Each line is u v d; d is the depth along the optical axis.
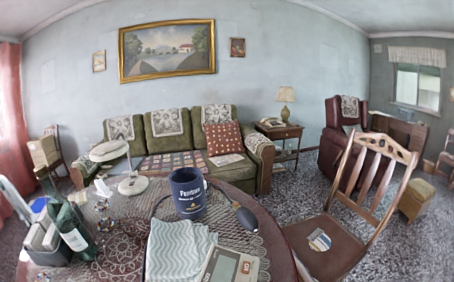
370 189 1.461
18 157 0.993
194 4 1.574
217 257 0.278
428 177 1.244
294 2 1.820
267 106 2.259
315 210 1.351
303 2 1.820
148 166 1.411
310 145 2.706
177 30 1.638
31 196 1.129
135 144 1.575
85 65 1.426
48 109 1.374
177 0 1.500
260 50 1.980
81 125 1.637
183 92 1.916
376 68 2.461
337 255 0.487
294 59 2.135
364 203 1.277
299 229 0.680
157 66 1.722
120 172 1.281
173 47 1.698
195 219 0.441
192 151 1.753
